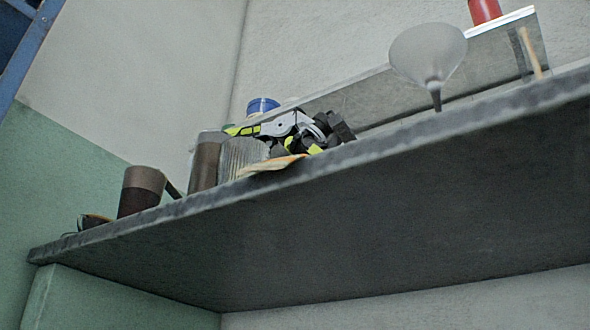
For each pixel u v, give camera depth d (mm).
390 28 1380
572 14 1005
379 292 944
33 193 966
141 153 1283
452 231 624
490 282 846
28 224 936
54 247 828
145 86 1369
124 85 1295
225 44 1821
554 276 778
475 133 409
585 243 657
